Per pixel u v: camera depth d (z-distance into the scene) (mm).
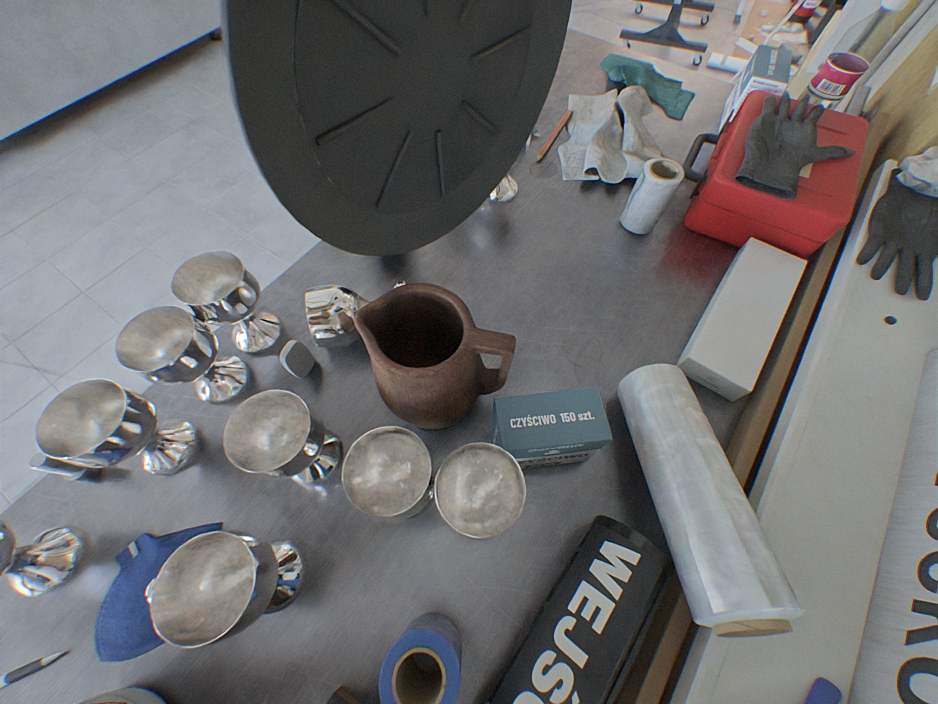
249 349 542
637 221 628
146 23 2102
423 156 257
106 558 439
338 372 541
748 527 331
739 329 522
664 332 567
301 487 473
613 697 330
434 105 236
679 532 352
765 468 432
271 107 173
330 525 453
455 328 440
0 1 1693
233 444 384
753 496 421
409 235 296
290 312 586
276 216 1830
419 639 320
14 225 1812
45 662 391
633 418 443
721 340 515
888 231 552
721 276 612
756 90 663
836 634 351
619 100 760
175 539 442
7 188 1925
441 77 226
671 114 794
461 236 651
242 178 1947
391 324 418
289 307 590
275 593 400
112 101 2241
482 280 610
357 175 231
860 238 562
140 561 431
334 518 457
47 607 419
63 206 1866
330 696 384
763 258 576
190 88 2295
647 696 356
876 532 389
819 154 570
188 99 2246
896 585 352
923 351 479
